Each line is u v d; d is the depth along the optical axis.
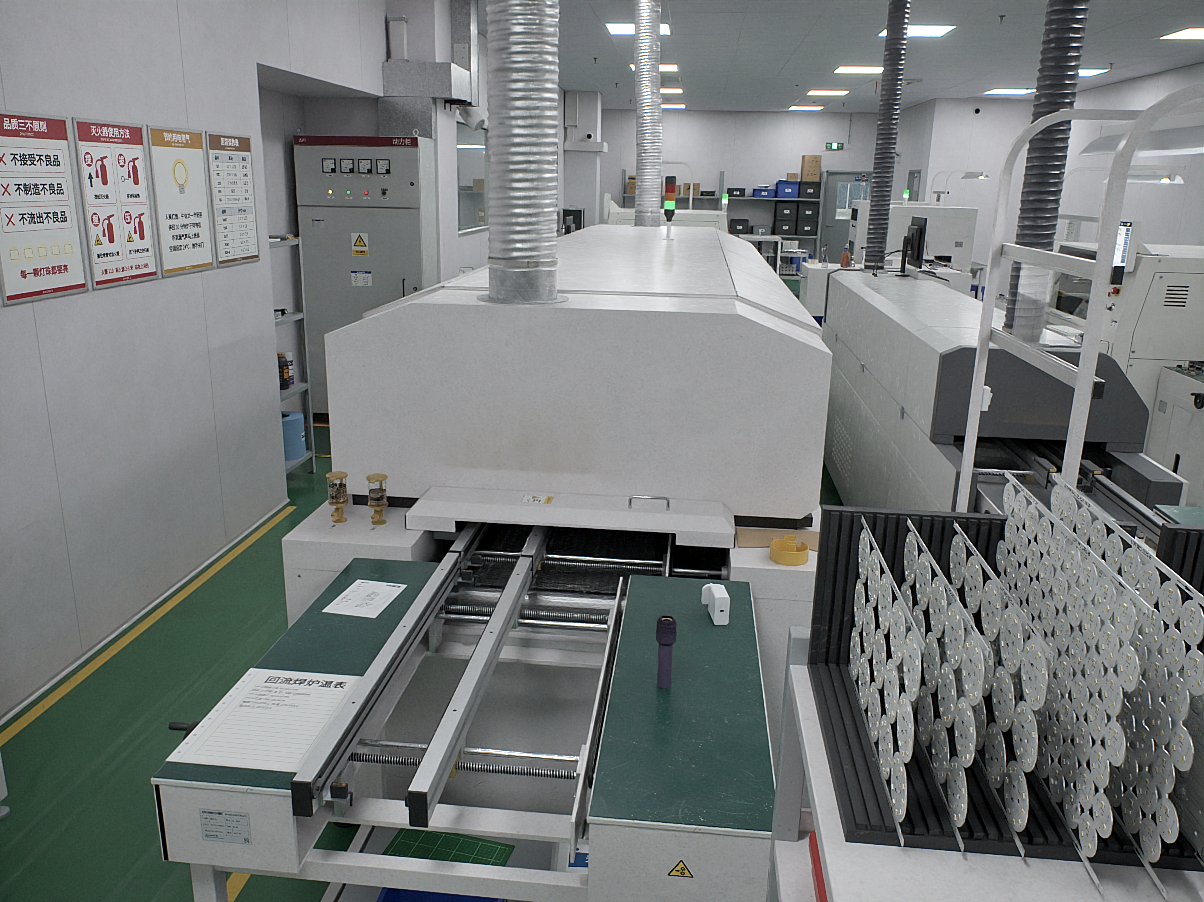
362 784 2.584
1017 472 3.355
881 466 4.262
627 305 2.511
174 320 4.134
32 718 3.199
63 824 2.684
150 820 2.710
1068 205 13.845
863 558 0.823
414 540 2.419
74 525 3.519
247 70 4.680
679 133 19.037
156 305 3.989
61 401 3.413
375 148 6.511
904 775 0.643
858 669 0.828
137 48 3.763
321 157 6.567
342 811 1.643
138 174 3.806
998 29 8.490
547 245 2.504
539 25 2.343
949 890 0.618
